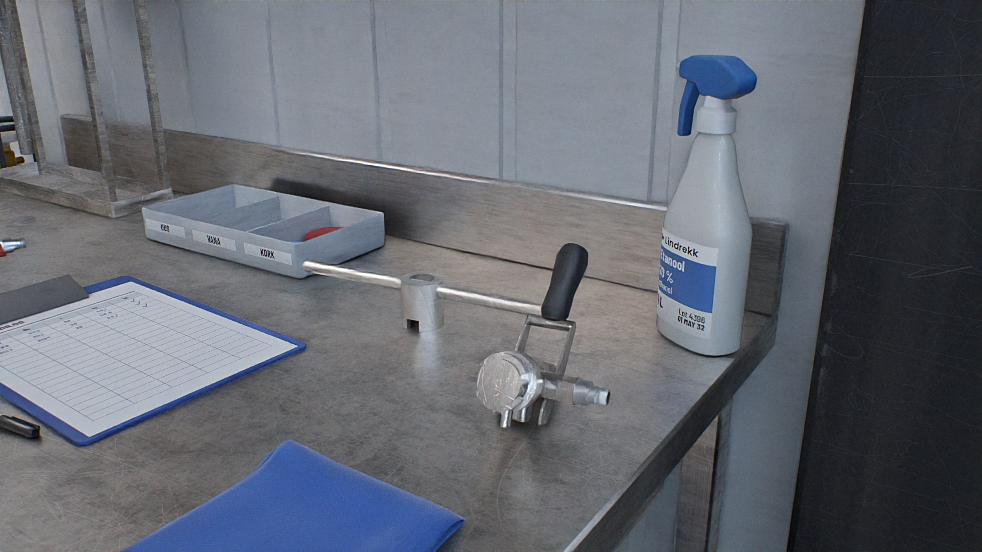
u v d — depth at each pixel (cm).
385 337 83.7
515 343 82.1
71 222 122.7
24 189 136.0
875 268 66.0
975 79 58.6
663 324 82.9
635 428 66.8
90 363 77.8
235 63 126.4
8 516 56.6
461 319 87.8
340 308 90.9
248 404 71.0
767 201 87.3
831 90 80.7
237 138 131.1
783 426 93.7
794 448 93.8
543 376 65.3
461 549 53.1
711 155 75.0
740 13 83.3
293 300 93.2
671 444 66.3
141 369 76.6
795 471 94.5
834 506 73.9
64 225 121.3
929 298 64.5
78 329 85.3
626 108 93.1
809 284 87.4
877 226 65.0
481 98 103.5
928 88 60.3
